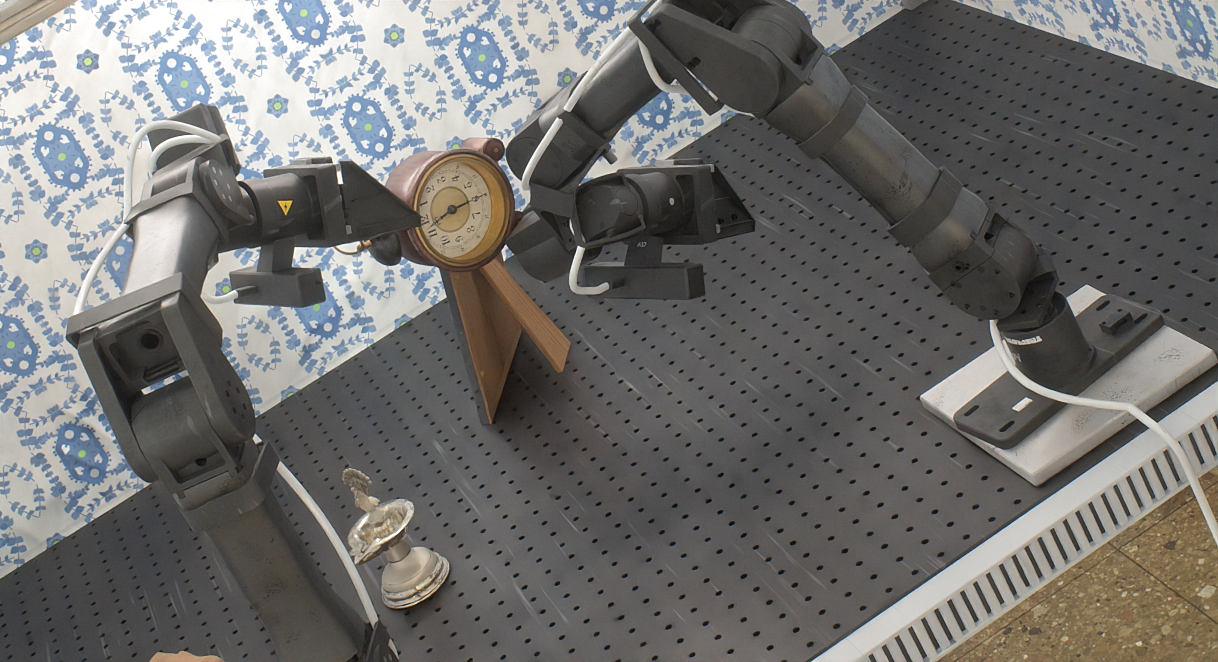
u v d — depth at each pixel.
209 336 1.604
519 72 2.541
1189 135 2.088
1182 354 1.758
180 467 1.593
